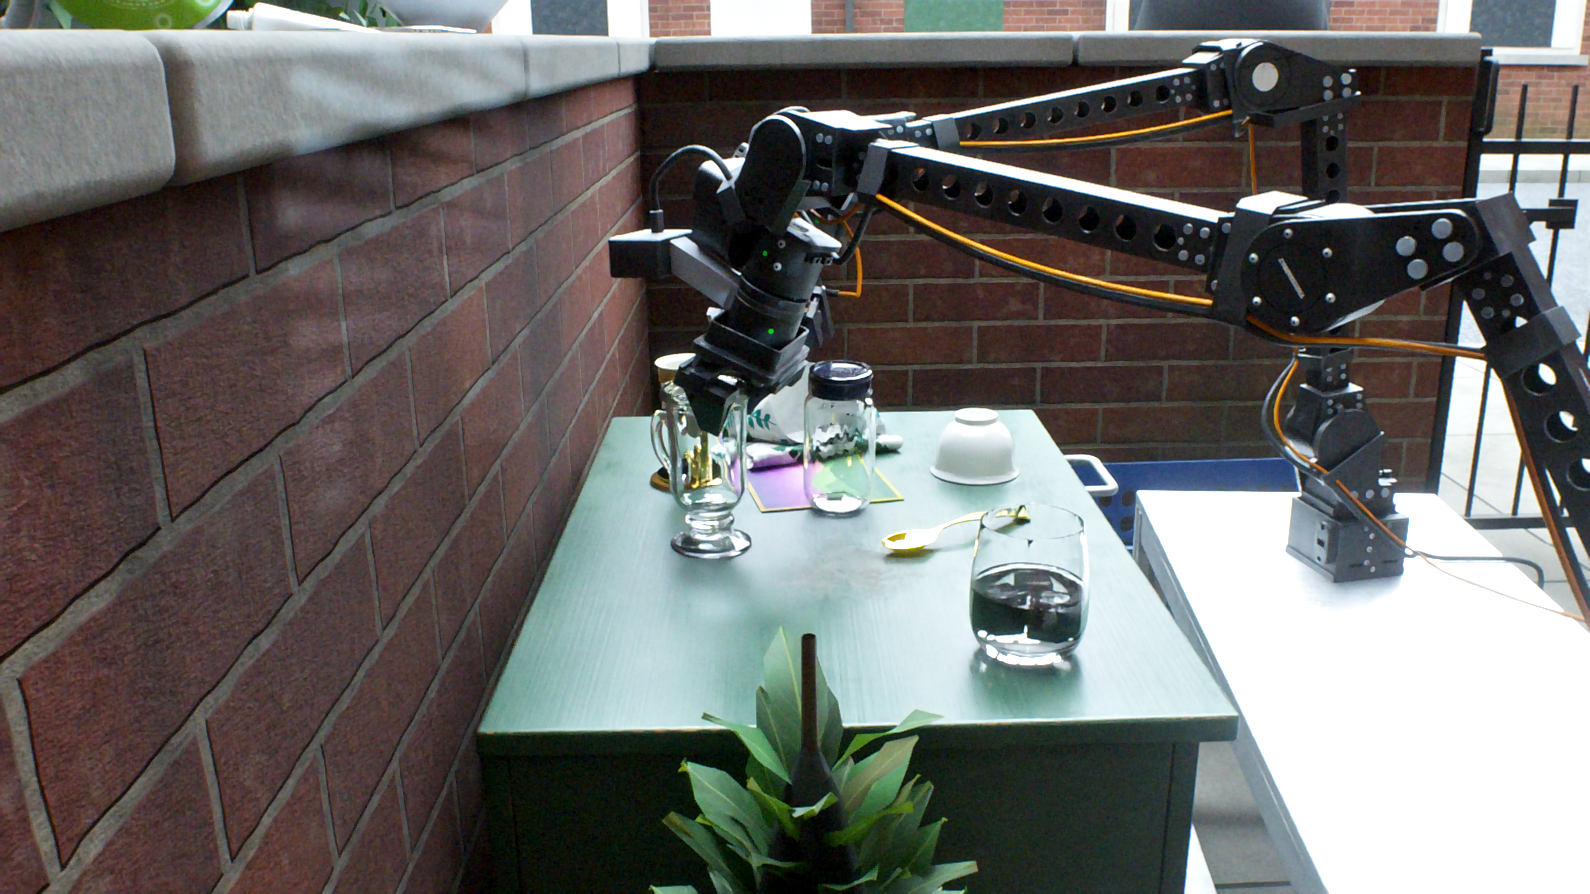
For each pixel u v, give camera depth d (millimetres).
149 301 476
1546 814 966
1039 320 2277
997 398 2318
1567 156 2254
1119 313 2275
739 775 858
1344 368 1362
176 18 641
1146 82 1235
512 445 1123
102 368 441
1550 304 673
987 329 2281
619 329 1876
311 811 629
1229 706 845
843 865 540
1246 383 2315
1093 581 1044
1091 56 2122
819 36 2112
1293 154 2196
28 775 390
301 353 630
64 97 372
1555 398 664
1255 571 1427
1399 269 679
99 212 440
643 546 1133
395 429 784
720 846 557
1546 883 886
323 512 657
